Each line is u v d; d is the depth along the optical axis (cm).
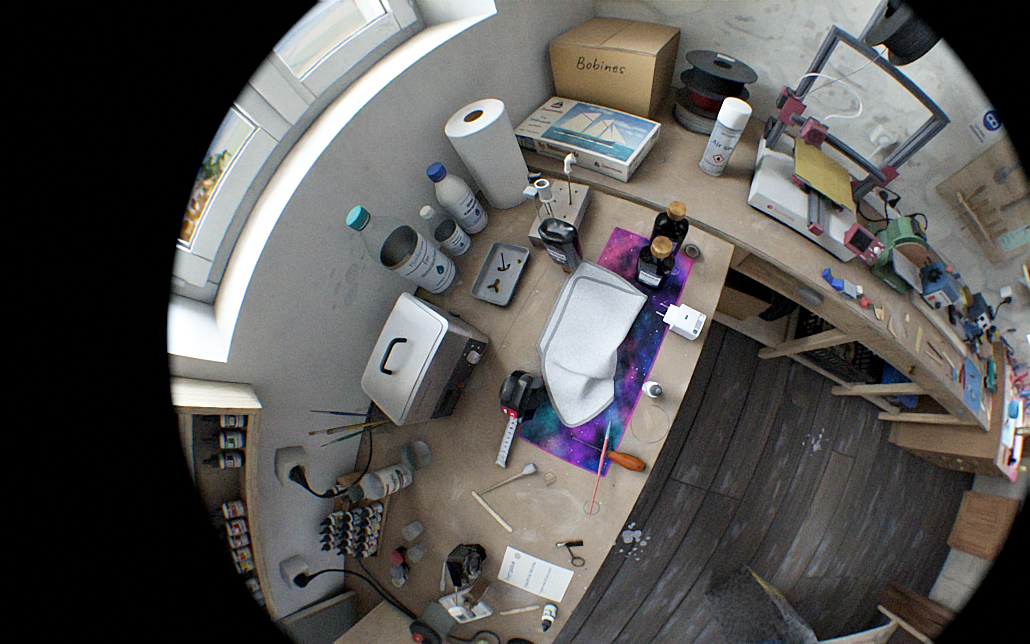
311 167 17.1
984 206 26.1
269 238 15.3
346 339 35.1
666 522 112.0
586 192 49.8
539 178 39.1
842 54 28.3
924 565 86.9
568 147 50.6
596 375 44.2
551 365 46.9
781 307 102.1
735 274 118.2
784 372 126.7
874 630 58.2
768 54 40.8
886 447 116.2
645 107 52.3
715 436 120.7
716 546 109.1
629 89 48.1
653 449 44.6
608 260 51.2
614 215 53.3
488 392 46.2
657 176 55.8
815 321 99.2
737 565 105.5
